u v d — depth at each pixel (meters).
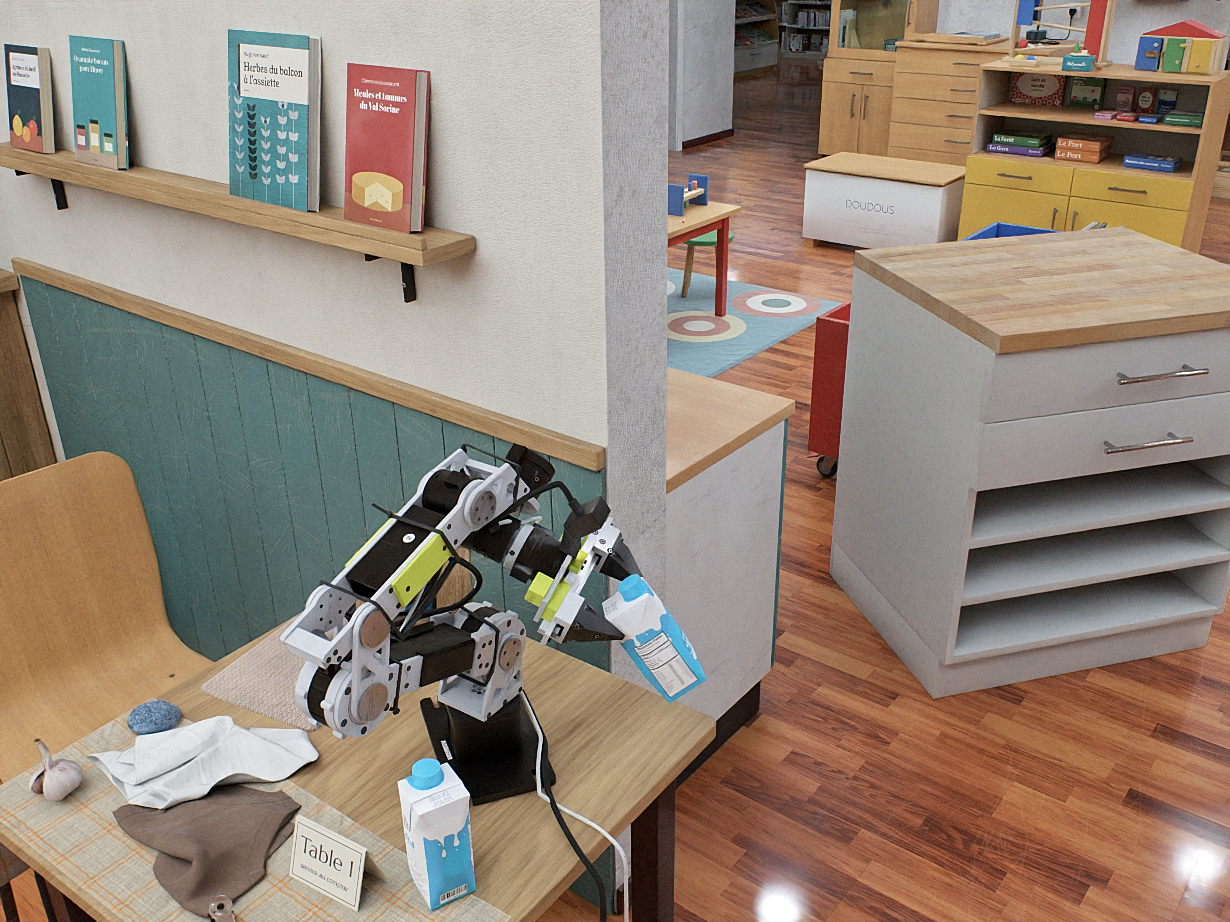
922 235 5.819
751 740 2.560
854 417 2.907
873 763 2.486
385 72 1.672
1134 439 2.443
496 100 1.596
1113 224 5.253
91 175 2.141
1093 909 2.118
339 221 1.731
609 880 2.080
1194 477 2.733
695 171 8.084
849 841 2.280
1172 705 2.653
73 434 2.838
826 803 2.377
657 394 1.773
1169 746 2.524
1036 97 5.594
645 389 1.743
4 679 1.948
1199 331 2.365
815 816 2.344
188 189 1.954
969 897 2.148
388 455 2.037
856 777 2.447
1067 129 5.618
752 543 2.396
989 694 2.698
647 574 1.892
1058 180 5.335
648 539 1.865
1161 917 2.100
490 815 1.326
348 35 1.735
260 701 1.517
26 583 1.961
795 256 6.091
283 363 2.121
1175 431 2.464
